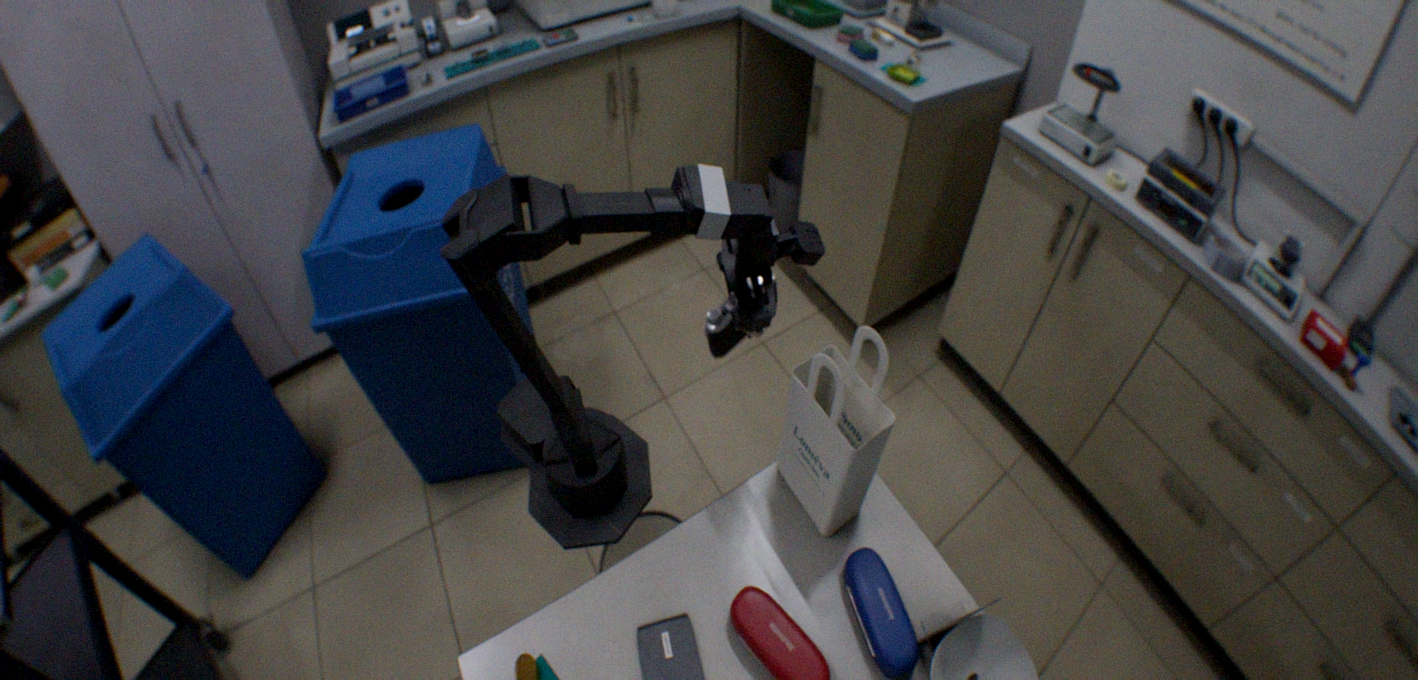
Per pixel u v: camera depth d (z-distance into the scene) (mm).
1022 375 1606
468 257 466
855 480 674
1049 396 1524
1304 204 897
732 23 1951
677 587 712
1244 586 1005
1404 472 591
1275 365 856
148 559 1404
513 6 2025
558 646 660
